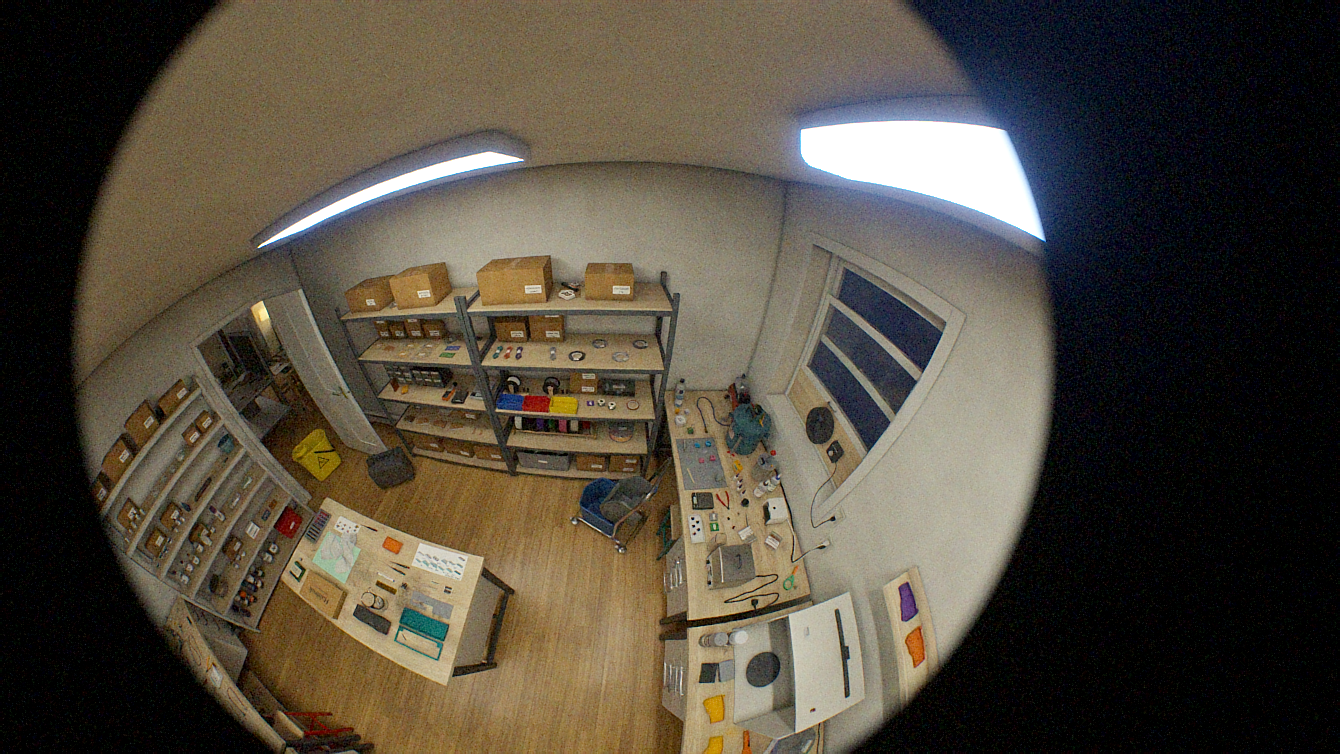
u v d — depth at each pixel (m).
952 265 0.266
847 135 0.145
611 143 0.733
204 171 0.090
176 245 0.165
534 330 1.881
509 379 2.081
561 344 1.877
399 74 0.147
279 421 3.041
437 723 0.593
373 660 0.897
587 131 0.552
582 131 0.551
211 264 0.558
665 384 1.634
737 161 0.846
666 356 1.526
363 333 2.321
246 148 0.118
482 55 0.154
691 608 0.852
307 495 2.004
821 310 1.209
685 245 1.542
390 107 0.213
